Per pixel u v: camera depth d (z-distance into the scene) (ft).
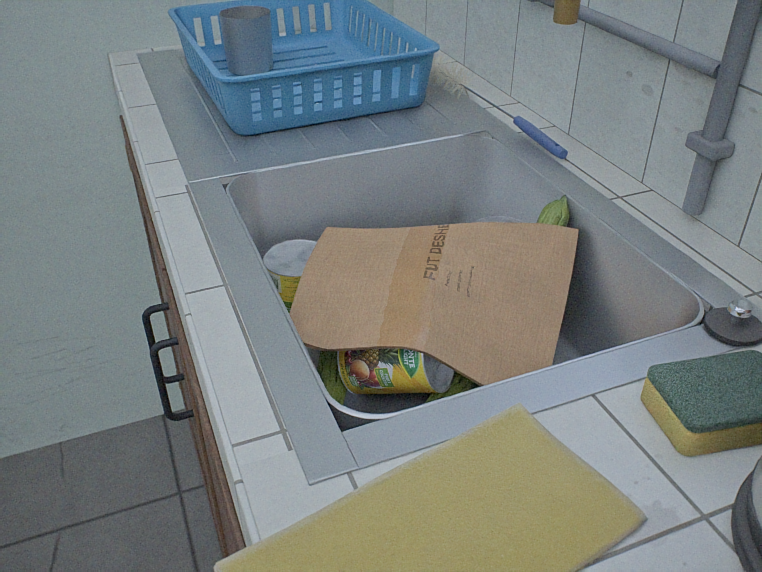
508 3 3.350
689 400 1.662
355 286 2.539
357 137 3.107
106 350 5.164
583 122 3.020
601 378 1.863
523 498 1.528
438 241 2.690
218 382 1.872
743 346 1.969
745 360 1.773
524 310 2.553
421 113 3.322
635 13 2.597
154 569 4.562
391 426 1.729
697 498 1.565
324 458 1.650
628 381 1.853
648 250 2.360
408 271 2.528
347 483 1.603
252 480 1.612
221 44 3.958
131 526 4.824
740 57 2.154
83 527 4.819
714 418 1.615
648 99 2.631
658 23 2.503
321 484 1.602
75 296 4.846
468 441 1.651
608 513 1.497
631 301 2.430
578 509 1.501
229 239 2.430
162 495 5.030
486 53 3.636
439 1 3.986
